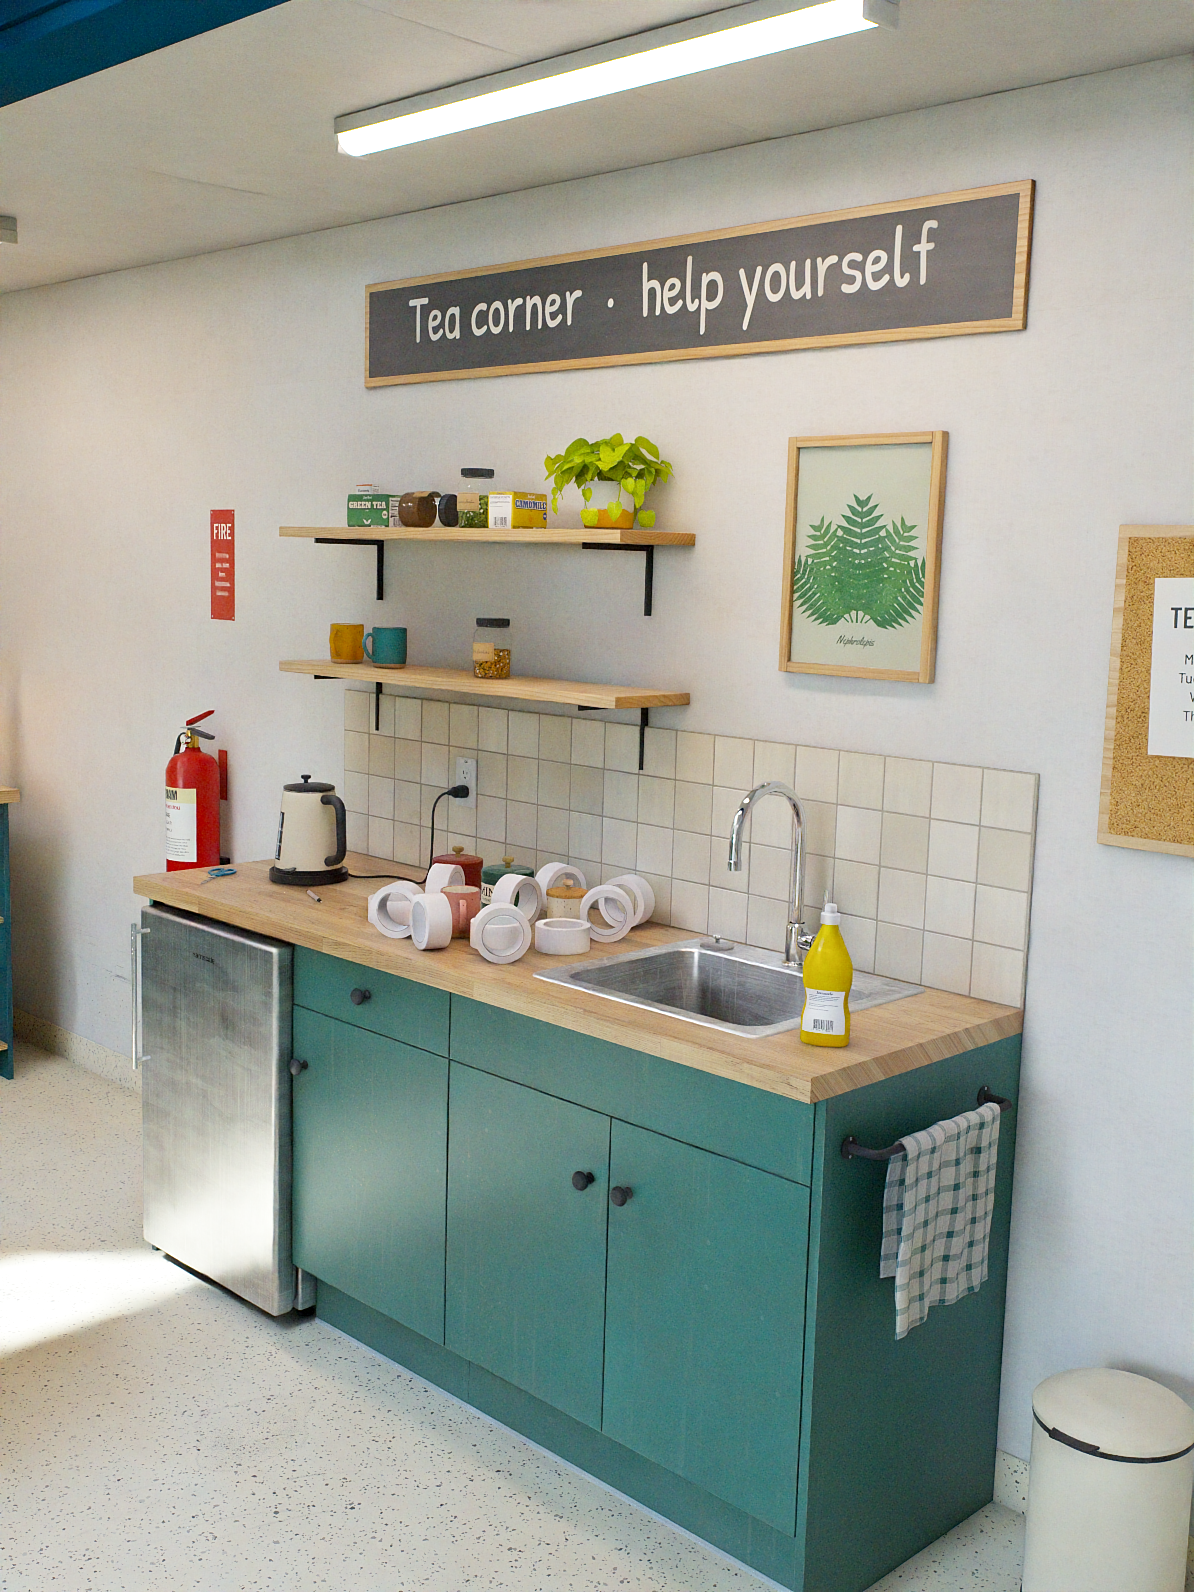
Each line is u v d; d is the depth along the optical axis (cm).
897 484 296.4
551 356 355.0
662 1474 288.9
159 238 429.5
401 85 283.7
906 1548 280.2
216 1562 275.0
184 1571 272.4
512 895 334.8
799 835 309.1
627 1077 278.1
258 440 437.4
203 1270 373.1
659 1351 277.8
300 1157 349.3
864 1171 258.0
